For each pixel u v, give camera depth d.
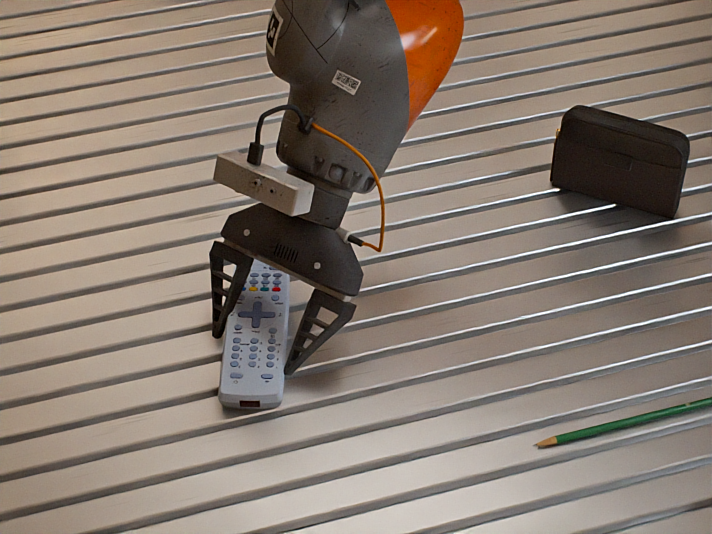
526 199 1.518
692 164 1.560
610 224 1.483
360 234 1.477
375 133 1.273
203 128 1.589
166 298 1.402
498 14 1.762
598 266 1.439
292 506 1.227
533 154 1.562
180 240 1.463
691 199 1.512
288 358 1.311
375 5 1.245
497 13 1.760
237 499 1.240
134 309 1.394
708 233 1.475
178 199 1.505
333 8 1.225
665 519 1.221
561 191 1.526
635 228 1.479
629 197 1.485
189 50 1.693
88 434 1.281
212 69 1.667
